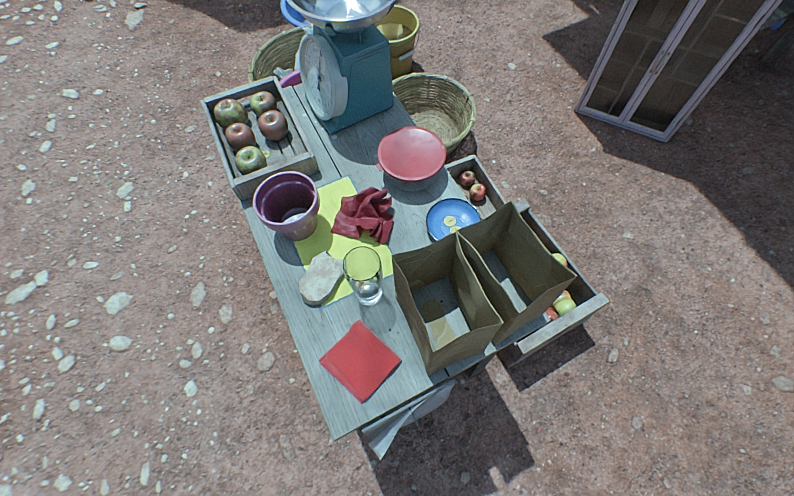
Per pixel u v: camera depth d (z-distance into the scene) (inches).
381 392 33.43
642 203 75.02
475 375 61.15
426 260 32.07
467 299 32.89
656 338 63.89
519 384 60.58
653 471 55.57
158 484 54.97
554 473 55.54
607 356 62.52
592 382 60.83
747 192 76.02
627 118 80.84
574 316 54.88
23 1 102.52
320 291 36.43
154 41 95.57
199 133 82.77
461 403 59.63
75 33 97.04
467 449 56.90
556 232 72.33
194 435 57.74
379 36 39.91
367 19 35.09
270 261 38.77
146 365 62.15
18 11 100.81
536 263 32.28
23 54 93.70
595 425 58.17
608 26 97.63
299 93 48.71
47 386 60.70
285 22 98.26
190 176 77.97
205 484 55.08
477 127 83.32
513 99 86.99
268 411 59.15
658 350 63.00
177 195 76.09
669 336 63.98
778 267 69.14
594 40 95.30
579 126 83.56
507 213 33.14
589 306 55.50
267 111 43.29
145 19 98.98
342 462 56.23
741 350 62.88
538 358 62.56
